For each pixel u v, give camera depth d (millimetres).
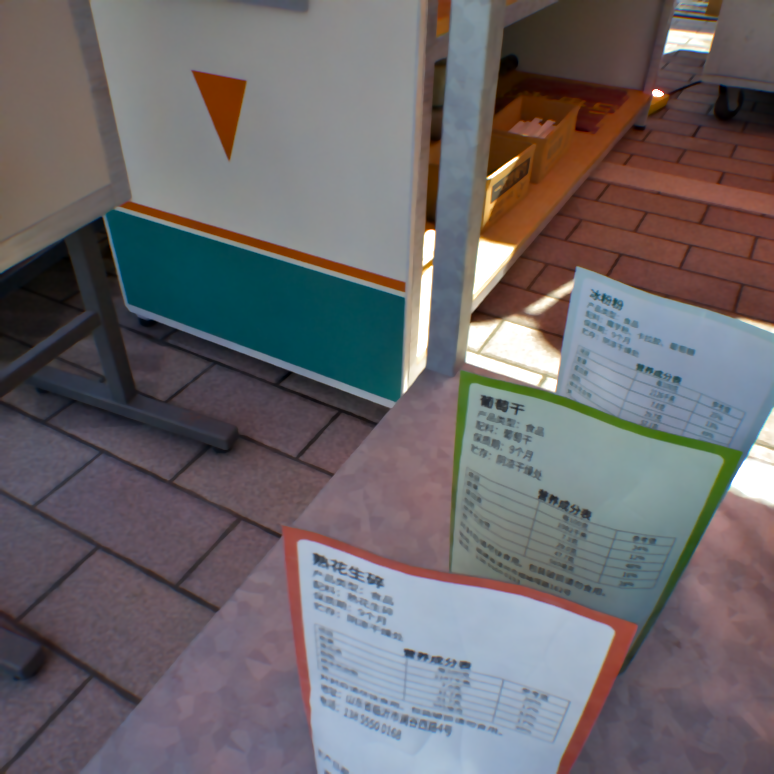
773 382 416
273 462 901
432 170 1186
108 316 853
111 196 775
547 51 1975
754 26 1793
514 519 385
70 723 635
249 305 967
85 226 781
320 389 1020
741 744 416
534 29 1960
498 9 497
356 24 670
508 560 398
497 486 385
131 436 933
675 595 497
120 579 756
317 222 827
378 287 836
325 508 553
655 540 359
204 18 749
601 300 460
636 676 448
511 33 1996
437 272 630
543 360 1088
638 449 345
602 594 381
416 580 273
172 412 921
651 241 1416
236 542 799
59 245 1074
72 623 714
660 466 344
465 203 578
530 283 1273
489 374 694
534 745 317
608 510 359
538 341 1129
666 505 350
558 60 1974
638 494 352
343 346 921
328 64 708
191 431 902
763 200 1588
